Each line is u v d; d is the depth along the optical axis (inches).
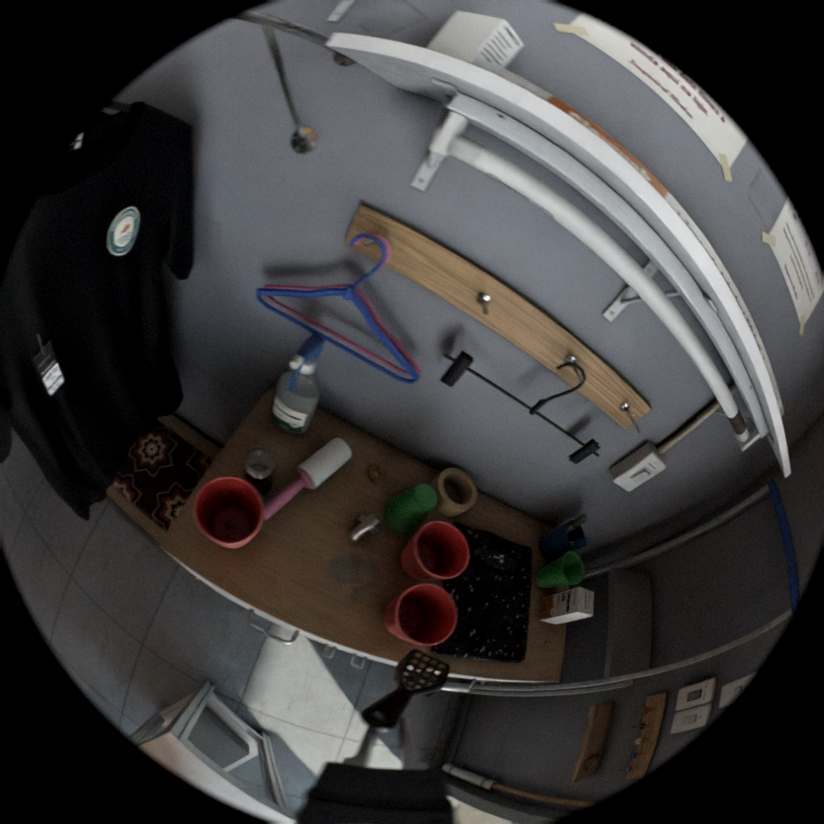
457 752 31.02
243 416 32.14
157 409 24.33
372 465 26.02
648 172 6.10
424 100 10.35
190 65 6.70
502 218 14.15
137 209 10.42
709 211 8.85
